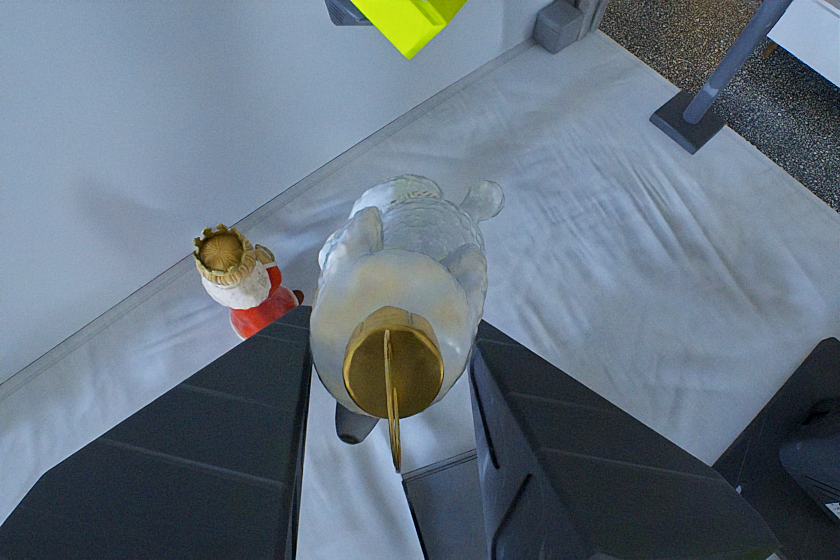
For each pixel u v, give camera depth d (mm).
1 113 219
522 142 463
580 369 376
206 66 281
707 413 366
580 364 377
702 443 357
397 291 59
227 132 330
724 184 457
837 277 423
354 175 438
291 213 418
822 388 369
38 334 338
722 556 52
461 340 63
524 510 67
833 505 321
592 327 390
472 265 71
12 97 217
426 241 92
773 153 1520
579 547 50
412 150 452
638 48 1682
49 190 266
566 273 409
